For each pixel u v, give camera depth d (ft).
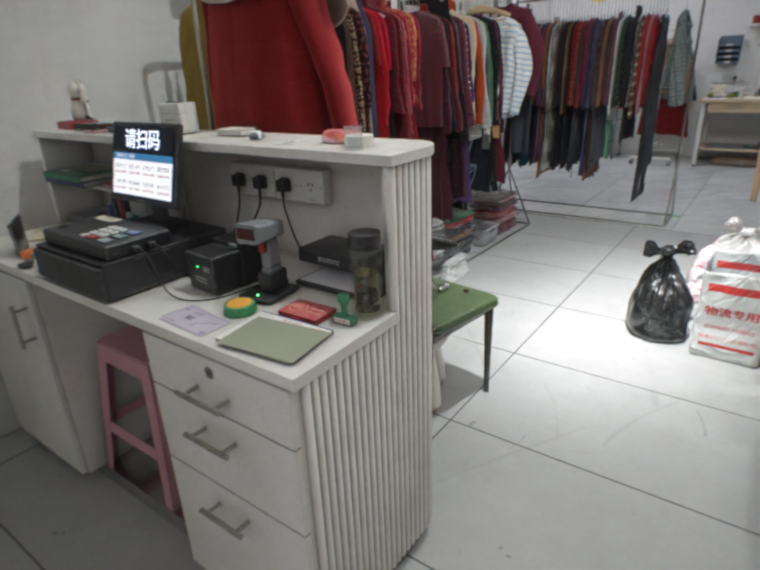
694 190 17.282
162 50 7.466
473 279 10.969
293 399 3.086
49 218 6.699
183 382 3.735
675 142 23.051
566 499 5.400
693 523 5.061
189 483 4.218
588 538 4.952
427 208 3.866
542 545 4.901
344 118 4.913
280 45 4.757
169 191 4.458
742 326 7.403
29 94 6.269
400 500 4.405
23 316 5.234
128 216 5.366
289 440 3.188
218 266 4.097
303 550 3.510
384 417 3.915
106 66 6.905
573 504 5.336
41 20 6.226
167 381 3.874
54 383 5.334
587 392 7.109
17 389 6.154
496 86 10.919
